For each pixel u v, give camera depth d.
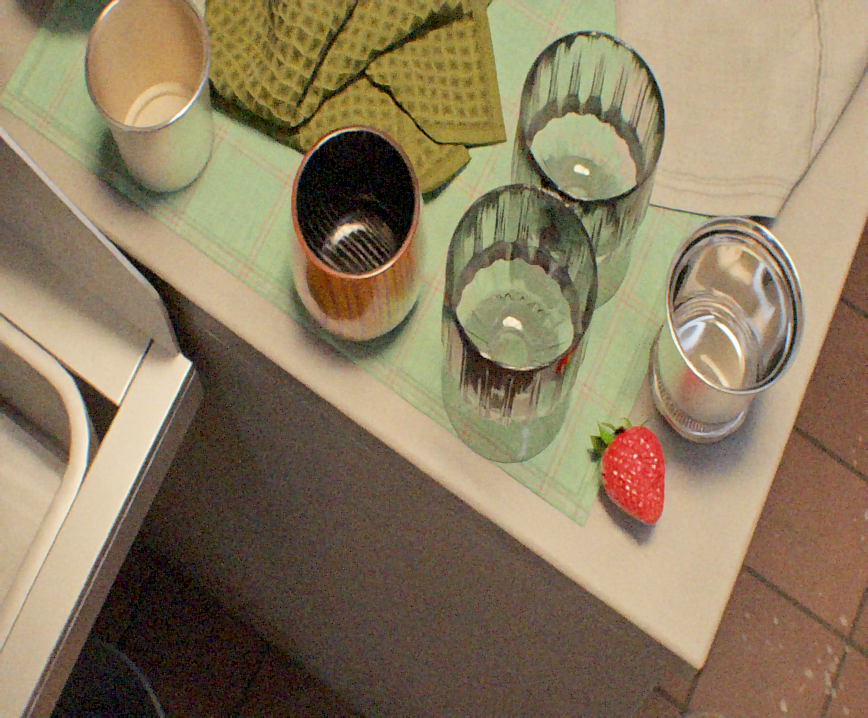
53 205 0.795
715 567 0.789
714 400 0.754
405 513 0.891
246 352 0.837
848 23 0.858
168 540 1.571
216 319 0.825
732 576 0.789
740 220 0.748
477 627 1.003
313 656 1.560
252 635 1.698
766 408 0.815
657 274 0.835
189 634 1.696
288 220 0.774
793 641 1.711
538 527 0.793
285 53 0.821
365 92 0.848
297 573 1.253
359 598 1.172
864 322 1.827
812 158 0.852
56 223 0.820
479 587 0.918
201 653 1.690
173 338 0.857
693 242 0.747
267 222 0.838
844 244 0.845
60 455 0.998
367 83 0.851
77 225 0.796
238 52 0.844
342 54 0.836
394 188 0.809
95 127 0.852
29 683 0.821
